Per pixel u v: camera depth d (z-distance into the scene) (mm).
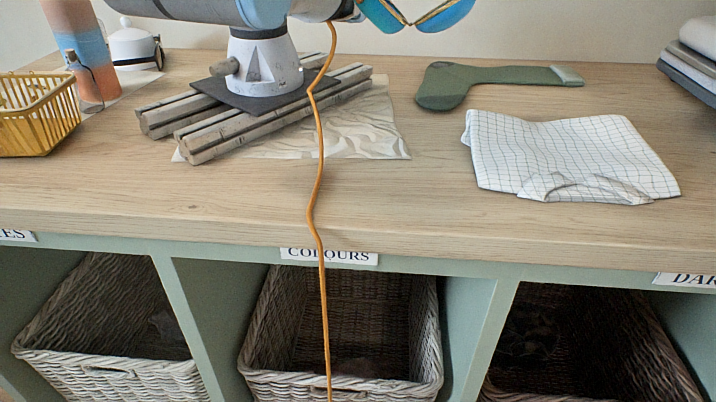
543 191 516
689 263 458
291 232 484
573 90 795
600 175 538
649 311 918
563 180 532
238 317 869
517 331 1236
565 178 535
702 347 797
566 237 460
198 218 485
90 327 1052
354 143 625
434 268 540
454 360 800
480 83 821
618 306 1083
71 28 661
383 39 945
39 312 906
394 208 500
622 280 523
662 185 525
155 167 571
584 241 455
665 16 865
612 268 473
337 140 633
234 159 588
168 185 537
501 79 815
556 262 475
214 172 561
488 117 619
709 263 455
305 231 481
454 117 699
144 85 804
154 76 843
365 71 766
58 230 517
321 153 572
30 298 895
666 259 457
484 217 487
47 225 514
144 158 590
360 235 477
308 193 524
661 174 533
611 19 878
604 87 807
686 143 631
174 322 1262
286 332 1131
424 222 479
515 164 548
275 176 554
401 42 945
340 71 754
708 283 509
